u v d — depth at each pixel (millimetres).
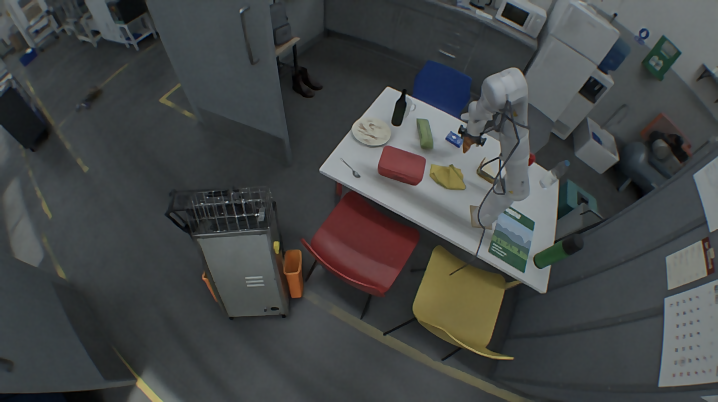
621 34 1502
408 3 2196
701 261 416
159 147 2075
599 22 1290
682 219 554
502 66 2228
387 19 2457
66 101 2405
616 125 2225
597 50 1473
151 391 1209
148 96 2407
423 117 1390
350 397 1360
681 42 1049
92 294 1419
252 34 1090
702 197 465
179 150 2070
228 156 2069
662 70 1396
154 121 2225
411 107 1420
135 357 1290
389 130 1294
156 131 2163
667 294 528
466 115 1026
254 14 983
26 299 777
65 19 3138
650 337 526
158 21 1275
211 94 1666
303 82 2510
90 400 1061
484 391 1394
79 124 2191
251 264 1232
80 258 1523
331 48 2926
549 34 1697
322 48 2915
